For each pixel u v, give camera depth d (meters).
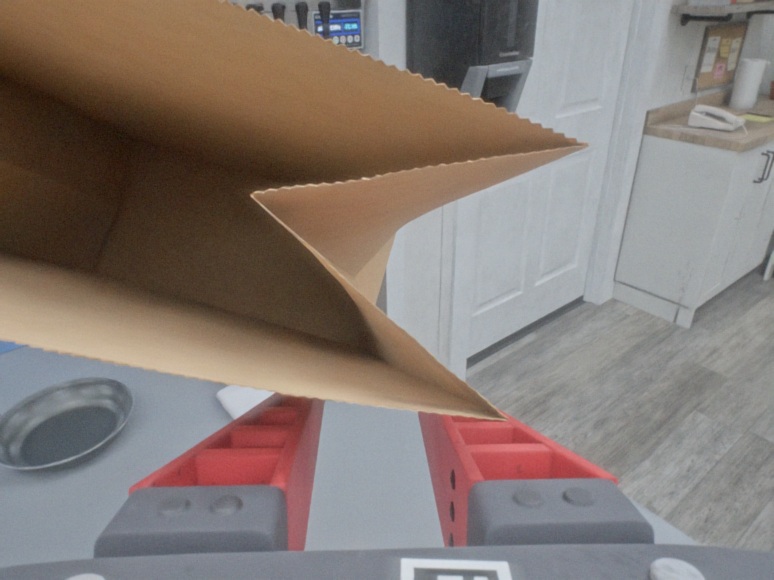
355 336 0.411
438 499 0.125
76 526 0.729
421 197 0.126
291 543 0.094
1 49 0.177
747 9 2.343
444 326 2.175
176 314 0.197
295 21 1.350
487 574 0.065
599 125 2.485
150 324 0.142
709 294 2.737
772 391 2.299
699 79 2.739
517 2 1.381
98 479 0.799
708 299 2.755
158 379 1.003
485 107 0.084
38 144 0.246
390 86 0.091
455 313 2.159
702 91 2.833
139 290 0.284
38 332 0.088
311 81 0.104
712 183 2.422
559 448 0.105
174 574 0.065
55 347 0.079
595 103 2.419
